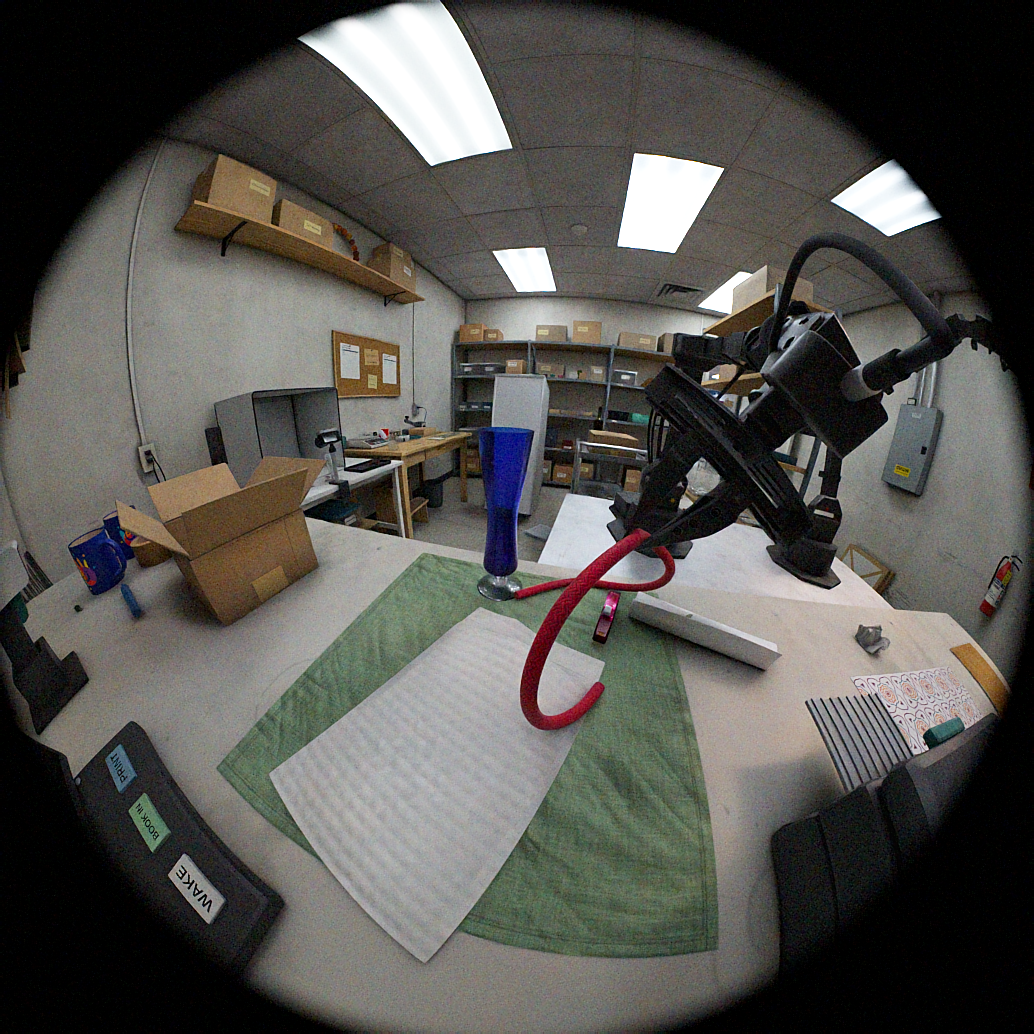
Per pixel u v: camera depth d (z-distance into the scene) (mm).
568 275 2470
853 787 63
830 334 94
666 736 178
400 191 1112
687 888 74
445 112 536
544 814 132
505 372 3767
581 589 149
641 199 1091
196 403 875
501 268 2413
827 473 423
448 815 126
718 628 255
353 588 340
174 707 134
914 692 119
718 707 195
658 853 100
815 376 60
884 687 148
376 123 529
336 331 1612
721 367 1604
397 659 247
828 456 421
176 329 650
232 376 1026
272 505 274
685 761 156
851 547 1470
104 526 249
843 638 237
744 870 72
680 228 1278
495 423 2471
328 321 1532
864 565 1300
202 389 885
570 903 80
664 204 1077
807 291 833
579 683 226
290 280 1131
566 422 3854
